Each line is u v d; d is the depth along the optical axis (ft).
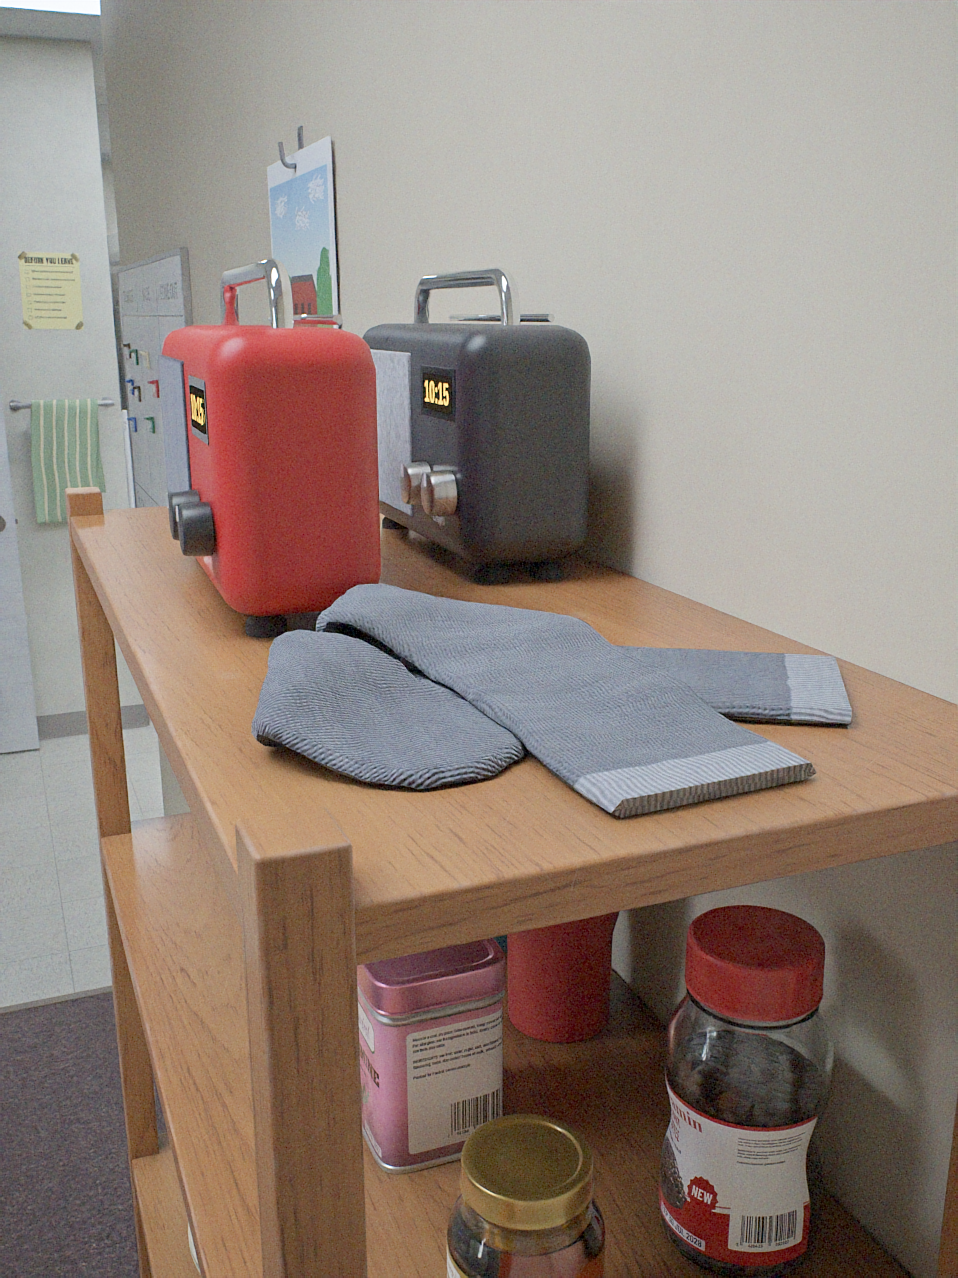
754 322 2.060
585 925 2.440
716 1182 1.875
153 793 14.461
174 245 7.756
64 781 14.842
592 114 2.508
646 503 2.467
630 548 2.549
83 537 2.976
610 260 2.501
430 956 2.142
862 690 1.751
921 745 1.528
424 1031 2.090
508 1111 2.317
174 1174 3.768
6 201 14.590
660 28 2.236
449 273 2.686
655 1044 2.527
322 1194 1.181
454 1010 2.100
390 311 3.860
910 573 1.769
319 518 1.980
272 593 1.989
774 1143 1.830
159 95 7.691
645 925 2.663
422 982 2.060
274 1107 1.137
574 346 2.343
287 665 1.571
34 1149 8.297
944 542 1.699
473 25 3.023
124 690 16.595
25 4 12.791
